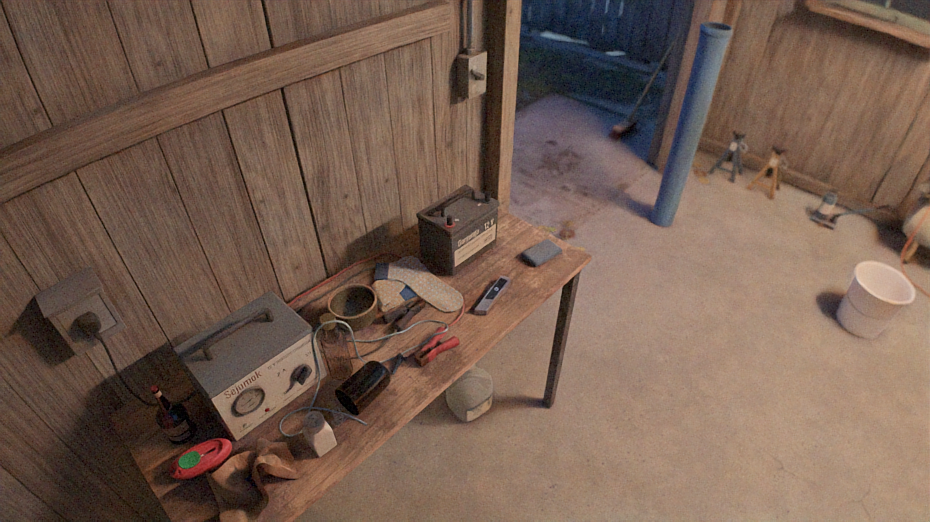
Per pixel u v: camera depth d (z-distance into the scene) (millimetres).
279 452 974
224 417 964
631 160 3367
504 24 1439
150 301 1090
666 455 1817
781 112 3015
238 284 1252
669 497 1700
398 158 1467
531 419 1933
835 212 2952
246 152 1105
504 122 1652
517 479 1757
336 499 1700
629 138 3596
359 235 1494
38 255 866
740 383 2046
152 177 972
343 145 1298
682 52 2814
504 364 2125
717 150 3391
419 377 1160
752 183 3094
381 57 1256
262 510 884
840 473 1734
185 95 906
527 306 1326
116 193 931
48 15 712
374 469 1783
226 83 955
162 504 929
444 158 1620
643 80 4322
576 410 1962
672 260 2617
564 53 4881
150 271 1059
